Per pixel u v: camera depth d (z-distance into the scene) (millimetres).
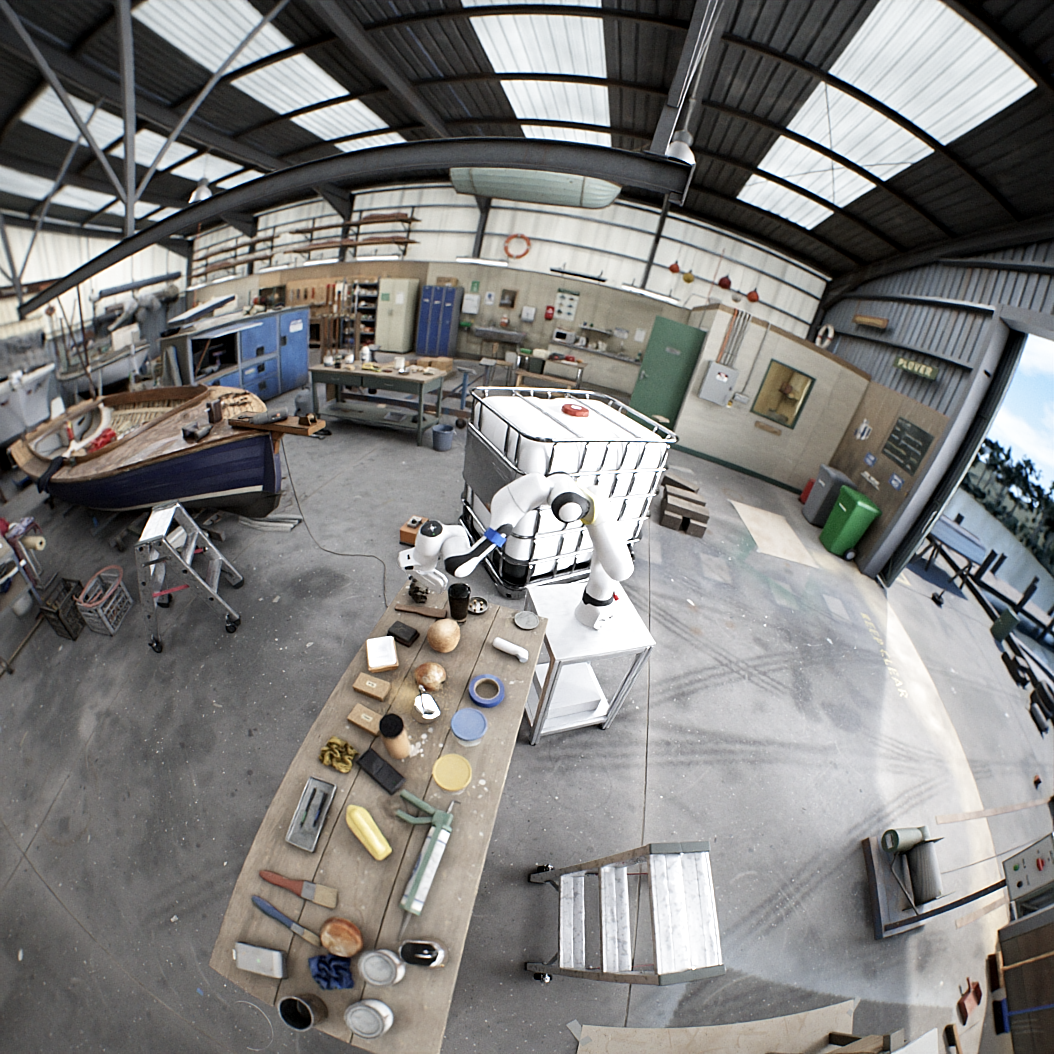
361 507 3112
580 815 1733
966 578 5667
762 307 7056
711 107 2166
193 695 1501
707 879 956
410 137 3504
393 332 7669
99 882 525
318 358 7028
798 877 1623
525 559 2550
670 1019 1031
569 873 1226
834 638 3336
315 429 1895
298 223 5851
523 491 1149
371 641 1182
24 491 1613
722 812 1877
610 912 1011
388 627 1297
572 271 6638
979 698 3255
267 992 388
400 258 6968
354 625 2213
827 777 2156
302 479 3238
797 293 6643
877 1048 520
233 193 831
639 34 1153
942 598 4867
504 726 1142
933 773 2302
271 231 5828
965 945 1127
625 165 983
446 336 7786
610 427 2487
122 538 1989
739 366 5178
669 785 1951
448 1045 800
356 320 5869
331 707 1018
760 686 2653
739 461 6182
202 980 551
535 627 1465
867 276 4735
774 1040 910
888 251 3901
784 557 4282
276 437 1928
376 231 6303
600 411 2750
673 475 4858
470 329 8027
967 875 1571
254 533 2540
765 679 2718
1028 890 610
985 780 2303
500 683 1224
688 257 6612
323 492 3154
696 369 5376
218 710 1517
